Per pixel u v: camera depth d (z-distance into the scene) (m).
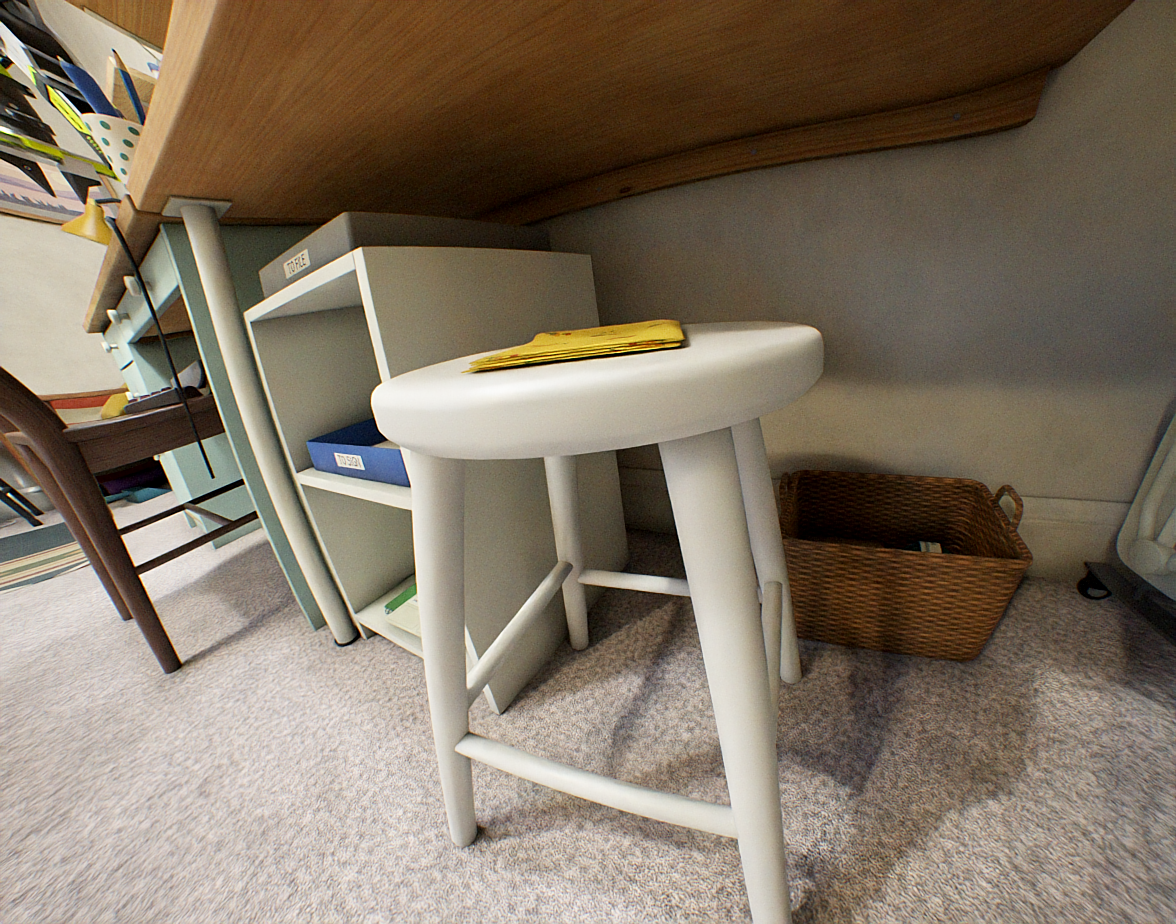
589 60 0.334
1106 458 0.488
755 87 0.408
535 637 0.574
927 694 0.437
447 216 0.800
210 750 0.457
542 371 0.188
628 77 0.373
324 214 0.609
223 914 0.309
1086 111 0.397
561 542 0.492
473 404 0.160
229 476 1.114
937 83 0.396
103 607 0.819
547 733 0.483
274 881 0.323
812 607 0.533
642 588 0.497
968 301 0.519
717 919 0.276
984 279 0.498
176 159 0.340
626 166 0.664
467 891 0.312
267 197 0.478
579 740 0.469
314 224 0.649
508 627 0.405
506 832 0.366
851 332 0.618
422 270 0.382
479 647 0.479
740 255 0.657
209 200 0.431
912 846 0.297
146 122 0.320
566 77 0.360
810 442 0.711
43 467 0.657
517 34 0.281
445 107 0.377
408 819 0.379
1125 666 0.407
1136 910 0.262
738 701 0.201
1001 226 0.465
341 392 0.621
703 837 0.343
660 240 0.710
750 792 0.209
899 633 0.488
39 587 0.959
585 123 0.475
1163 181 0.391
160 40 1.060
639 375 0.153
